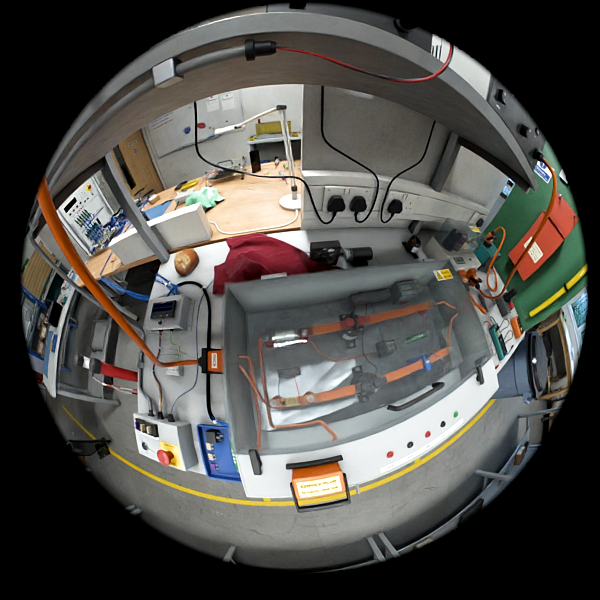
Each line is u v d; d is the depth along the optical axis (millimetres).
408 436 168
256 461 145
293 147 2399
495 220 500
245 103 1493
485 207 511
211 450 232
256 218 647
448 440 650
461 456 503
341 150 360
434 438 155
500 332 349
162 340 371
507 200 367
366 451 164
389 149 351
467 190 448
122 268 527
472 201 491
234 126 527
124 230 703
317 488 110
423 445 152
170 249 556
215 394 316
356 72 81
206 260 528
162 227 459
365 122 283
